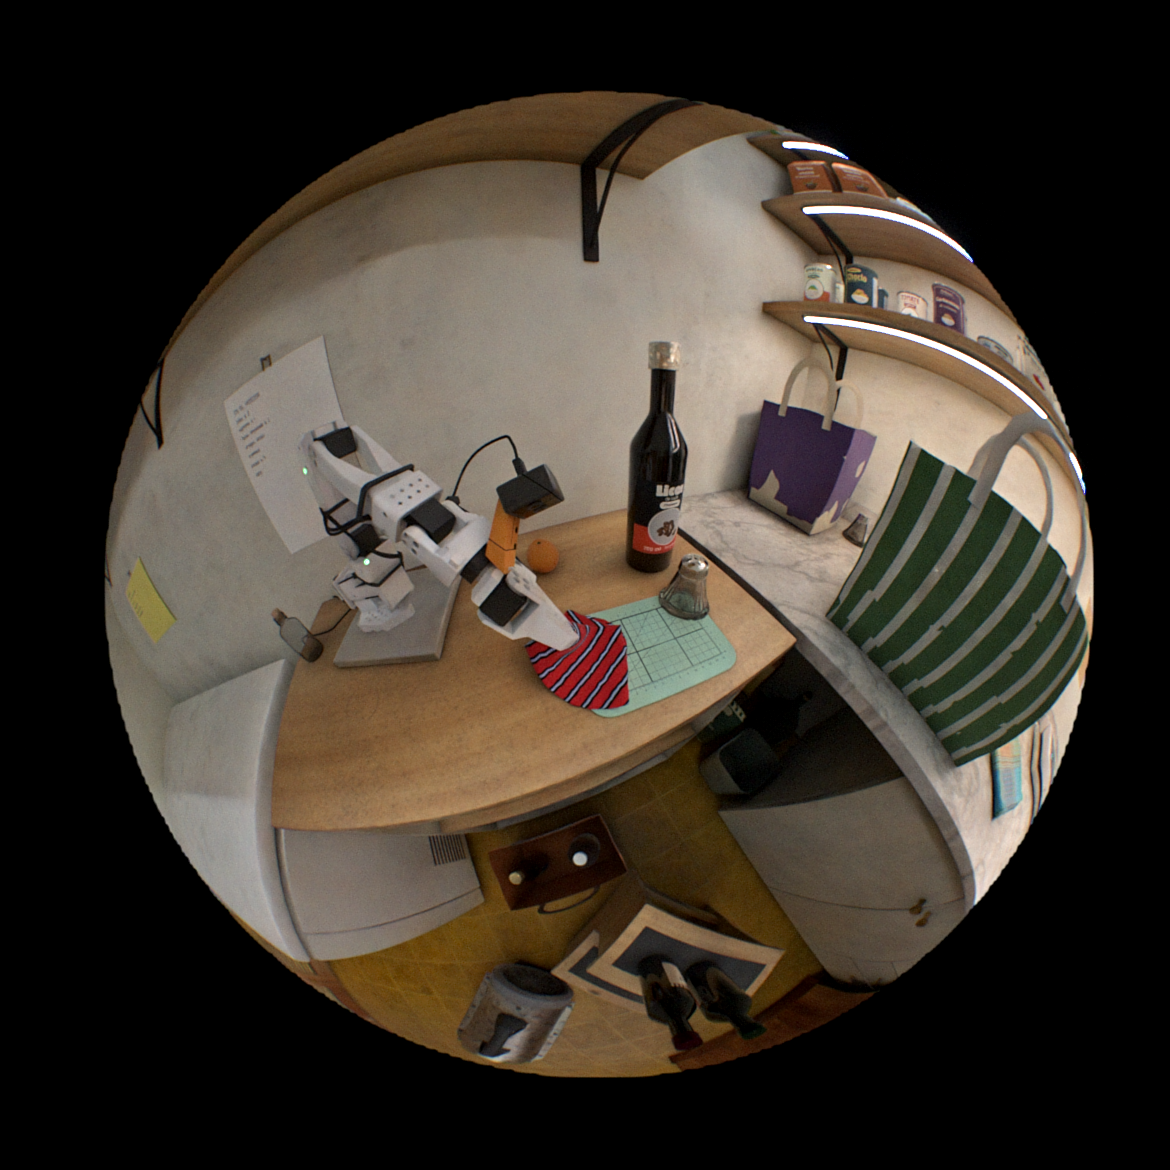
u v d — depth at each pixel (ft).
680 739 1.858
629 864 1.980
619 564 1.308
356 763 0.549
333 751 0.555
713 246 0.695
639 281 0.824
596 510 1.711
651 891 1.452
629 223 0.554
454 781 0.575
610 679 0.799
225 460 0.388
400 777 0.553
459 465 1.158
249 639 0.889
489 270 0.592
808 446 1.270
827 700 2.398
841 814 0.761
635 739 0.691
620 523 1.620
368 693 0.755
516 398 1.069
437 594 1.102
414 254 0.390
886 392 1.004
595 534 1.527
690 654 0.896
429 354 0.755
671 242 0.666
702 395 1.430
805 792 1.153
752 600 1.092
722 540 1.467
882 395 1.050
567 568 1.295
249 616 0.838
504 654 0.925
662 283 0.854
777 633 0.944
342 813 0.408
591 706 0.759
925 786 0.337
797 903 0.917
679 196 0.412
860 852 0.563
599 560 1.337
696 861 1.922
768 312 1.053
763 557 1.338
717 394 1.459
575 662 0.861
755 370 1.409
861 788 0.684
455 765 0.612
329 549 1.023
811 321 0.910
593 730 0.716
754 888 1.504
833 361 1.276
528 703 0.782
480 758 0.637
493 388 0.990
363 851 0.788
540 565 1.179
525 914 1.465
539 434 1.240
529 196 0.339
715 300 0.977
